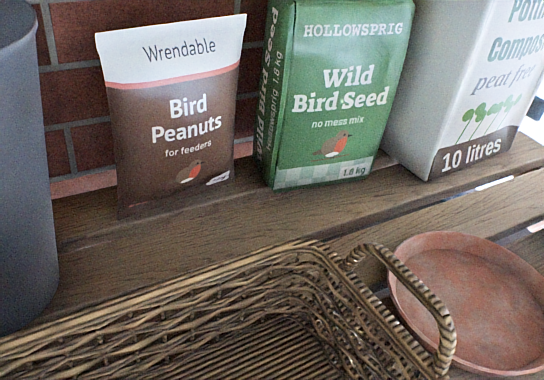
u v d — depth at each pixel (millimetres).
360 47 524
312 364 428
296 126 560
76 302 462
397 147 694
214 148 548
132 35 439
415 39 599
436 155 668
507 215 643
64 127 581
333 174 635
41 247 407
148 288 361
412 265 542
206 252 532
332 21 497
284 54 505
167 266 510
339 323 415
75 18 513
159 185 540
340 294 405
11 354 317
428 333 470
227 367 417
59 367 408
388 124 693
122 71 443
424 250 562
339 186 653
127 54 440
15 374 331
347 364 413
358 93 561
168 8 557
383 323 363
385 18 518
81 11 512
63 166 612
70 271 491
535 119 849
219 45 488
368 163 649
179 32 465
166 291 363
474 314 495
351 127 591
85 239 536
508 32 575
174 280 369
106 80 448
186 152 521
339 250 557
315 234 581
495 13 547
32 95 335
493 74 609
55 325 327
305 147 586
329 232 594
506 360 454
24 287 405
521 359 457
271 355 431
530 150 789
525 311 505
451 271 541
